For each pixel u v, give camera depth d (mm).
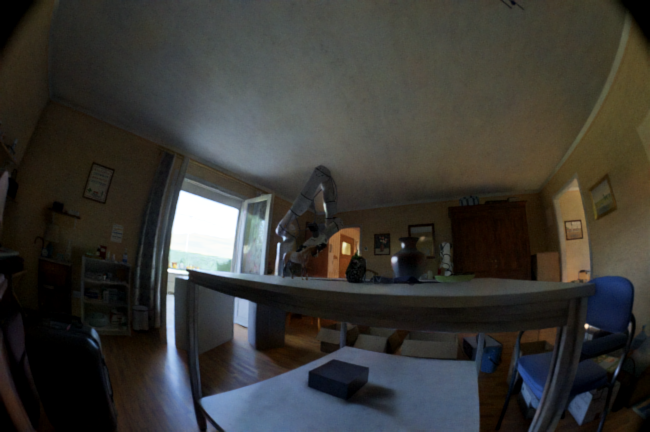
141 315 1748
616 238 759
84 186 1361
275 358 1949
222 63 1297
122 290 1728
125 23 574
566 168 1709
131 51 857
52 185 961
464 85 1353
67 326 370
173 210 1930
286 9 892
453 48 1032
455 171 2888
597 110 702
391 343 1959
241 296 584
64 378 221
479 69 1134
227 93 1657
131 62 965
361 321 370
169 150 2242
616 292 266
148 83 1280
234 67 1362
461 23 801
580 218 2198
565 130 1288
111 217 1698
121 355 1066
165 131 2086
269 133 2353
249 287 569
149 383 902
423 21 885
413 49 1142
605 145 754
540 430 118
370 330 2398
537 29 520
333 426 685
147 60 1024
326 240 1106
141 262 1933
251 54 1254
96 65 772
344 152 2735
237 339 2369
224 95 1678
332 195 1268
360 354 1656
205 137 2341
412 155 2643
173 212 1929
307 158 2934
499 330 234
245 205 3521
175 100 1611
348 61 1348
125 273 1797
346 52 1262
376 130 2220
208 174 2967
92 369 353
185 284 1818
